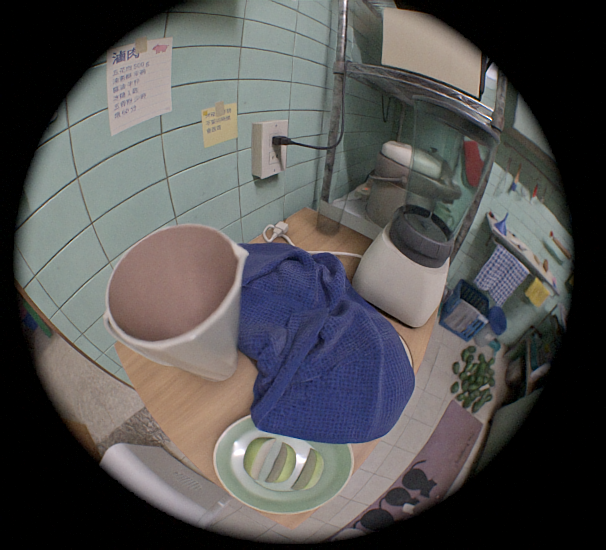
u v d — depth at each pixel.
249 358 0.300
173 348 0.118
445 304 1.395
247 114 0.338
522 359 0.690
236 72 0.252
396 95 0.691
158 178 0.271
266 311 0.348
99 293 0.243
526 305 0.784
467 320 1.077
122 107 0.143
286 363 0.247
